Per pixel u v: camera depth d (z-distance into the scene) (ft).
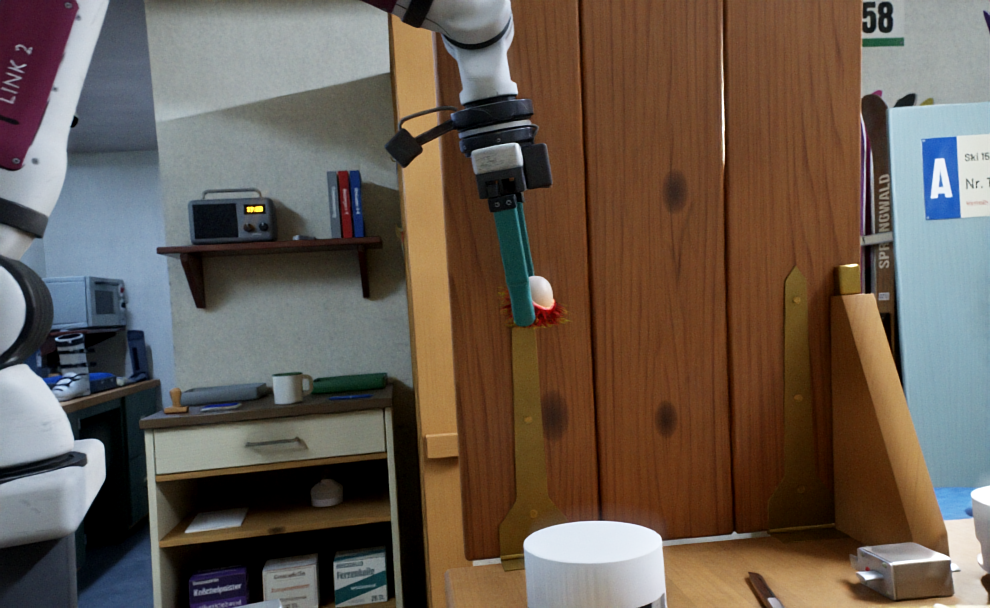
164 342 17.247
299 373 7.656
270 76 8.924
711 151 2.577
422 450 5.855
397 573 7.605
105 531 15.185
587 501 2.638
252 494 8.828
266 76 8.918
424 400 5.855
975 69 9.974
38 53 1.757
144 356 16.745
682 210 2.584
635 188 2.556
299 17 8.967
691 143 2.566
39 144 1.753
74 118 13.627
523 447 2.586
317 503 8.123
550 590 1.921
